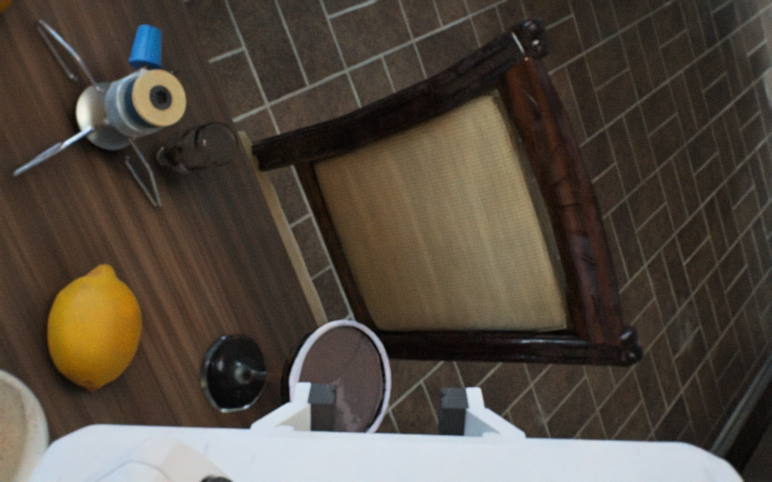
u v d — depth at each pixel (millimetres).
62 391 701
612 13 2888
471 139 1008
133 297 691
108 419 728
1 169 677
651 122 3039
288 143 1147
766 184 3767
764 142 3780
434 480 224
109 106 667
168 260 779
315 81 1916
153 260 768
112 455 232
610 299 1024
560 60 2640
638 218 2928
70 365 656
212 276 812
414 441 242
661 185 3063
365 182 1109
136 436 241
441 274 1111
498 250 1051
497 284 1073
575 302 1047
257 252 851
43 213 699
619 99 2886
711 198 3355
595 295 1032
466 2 2323
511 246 1041
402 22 2134
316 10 1931
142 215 763
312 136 1111
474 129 1002
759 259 3659
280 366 862
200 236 805
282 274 872
